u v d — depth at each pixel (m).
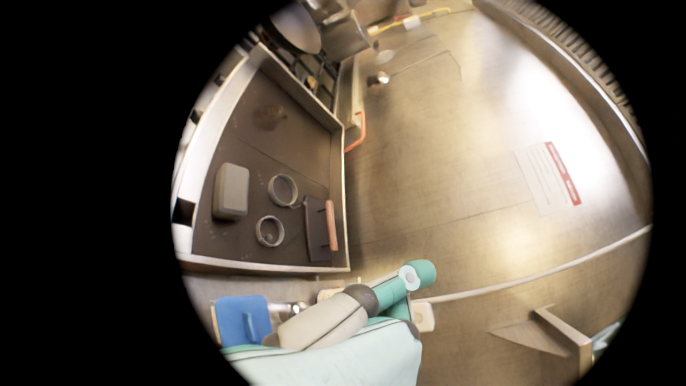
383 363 0.059
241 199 0.269
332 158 0.694
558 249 0.426
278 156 0.445
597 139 0.450
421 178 0.616
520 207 0.492
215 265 0.193
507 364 0.377
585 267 0.383
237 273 0.312
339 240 0.575
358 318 0.072
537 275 0.413
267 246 0.355
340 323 0.064
